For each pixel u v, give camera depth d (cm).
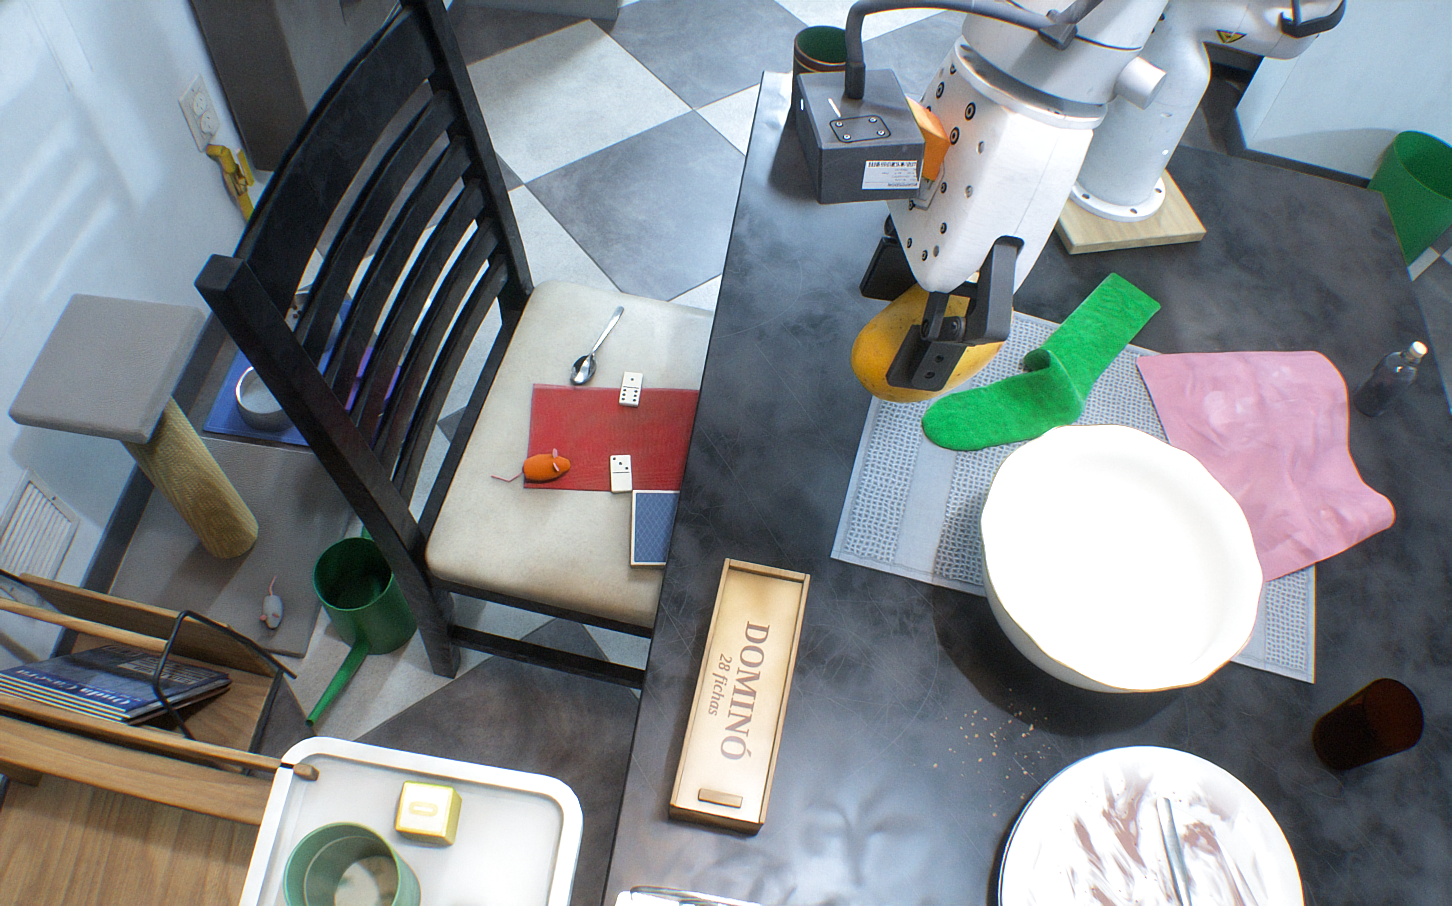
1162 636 79.9
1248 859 71.2
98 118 133.6
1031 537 84.8
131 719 117.2
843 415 92.4
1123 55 39.3
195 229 167.3
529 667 155.2
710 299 195.0
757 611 77.0
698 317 133.1
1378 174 203.8
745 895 70.3
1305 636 82.9
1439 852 73.1
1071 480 83.9
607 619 117.6
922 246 47.2
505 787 67.8
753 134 111.4
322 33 165.2
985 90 41.6
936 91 47.1
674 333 131.4
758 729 72.2
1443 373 199.0
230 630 127.1
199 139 161.1
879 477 88.9
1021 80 40.4
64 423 112.6
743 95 227.4
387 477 104.2
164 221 157.1
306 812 67.0
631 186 209.8
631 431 122.9
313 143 84.3
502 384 126.1
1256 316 102.4
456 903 64.7
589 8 238.0
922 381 52.0
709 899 61.6
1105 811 73.6
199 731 139.1
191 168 161.9
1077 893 70.3
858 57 43.1
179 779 68.3
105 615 134.5
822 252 102.6
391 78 94.3
